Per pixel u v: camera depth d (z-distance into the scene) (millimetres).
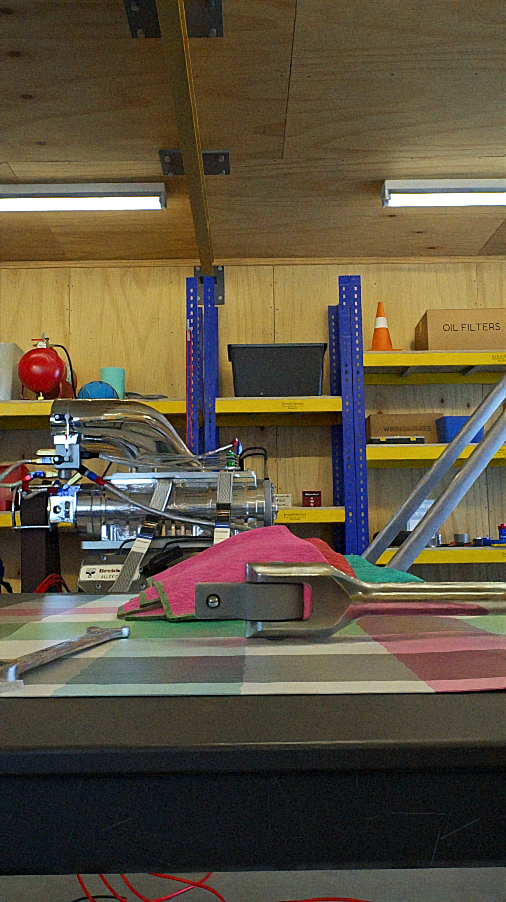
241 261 4520
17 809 228
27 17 2425
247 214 3915
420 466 4330
